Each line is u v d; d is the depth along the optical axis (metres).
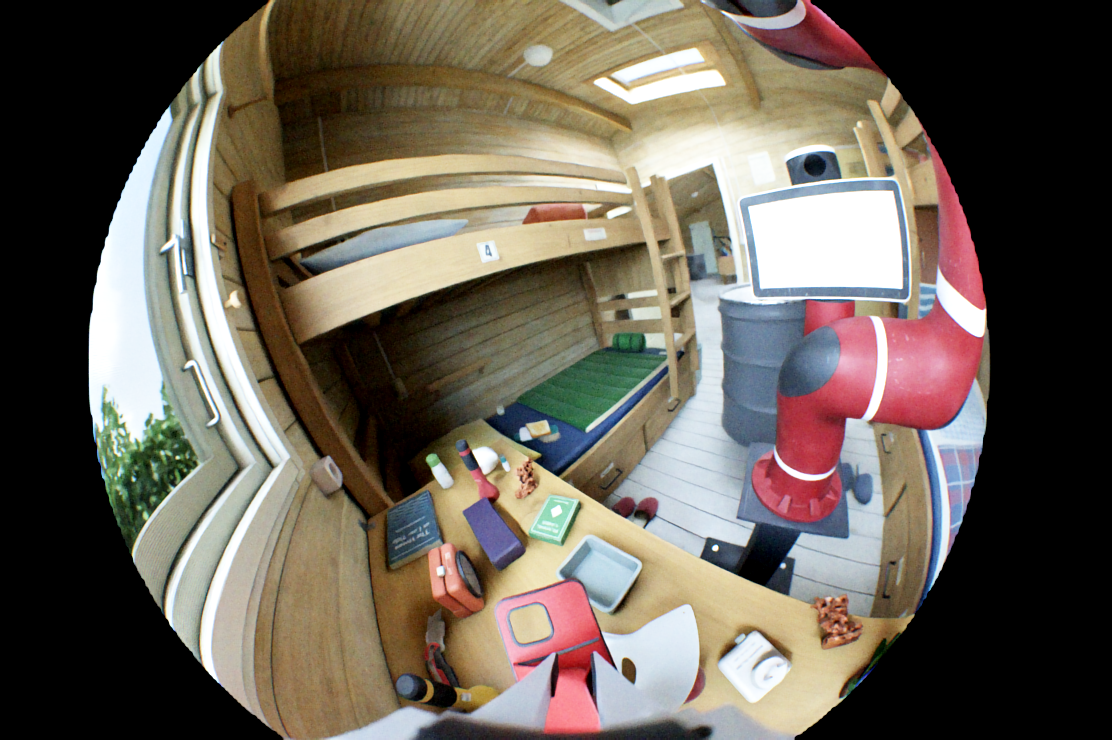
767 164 1.359
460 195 0.628
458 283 0.670
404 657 0.195
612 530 0.356
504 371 1.820
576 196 0.898
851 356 0.156
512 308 1.816
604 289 2.151
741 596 0.180
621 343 1.985
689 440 1.395
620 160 2.470
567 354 2.181
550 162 0.806
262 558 0.127
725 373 1.245
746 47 0.489
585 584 0.280
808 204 0.185
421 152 1.262
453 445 1.185
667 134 1.902
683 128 1.745
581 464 1.035
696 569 0.243
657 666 0.134
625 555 0.275
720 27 0.386
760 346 0.924
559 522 0.385
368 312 0.527
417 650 0.209
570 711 0.068
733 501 0.899
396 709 0.110
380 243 0.629
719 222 6.963
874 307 0.891
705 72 1.023
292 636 0.096
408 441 1.432
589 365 1.952
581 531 0.373
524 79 1.251
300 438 0.405
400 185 1.232
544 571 0.319
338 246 0.551
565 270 2.094
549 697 0.061
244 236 0.300
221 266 0.239
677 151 1.939
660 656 0.143
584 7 0.505
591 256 1.779
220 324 0.198
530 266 1.162
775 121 1.061
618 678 0.060
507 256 0.744
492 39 0.752
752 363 0.978
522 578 0.315
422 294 0.607
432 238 0.750
